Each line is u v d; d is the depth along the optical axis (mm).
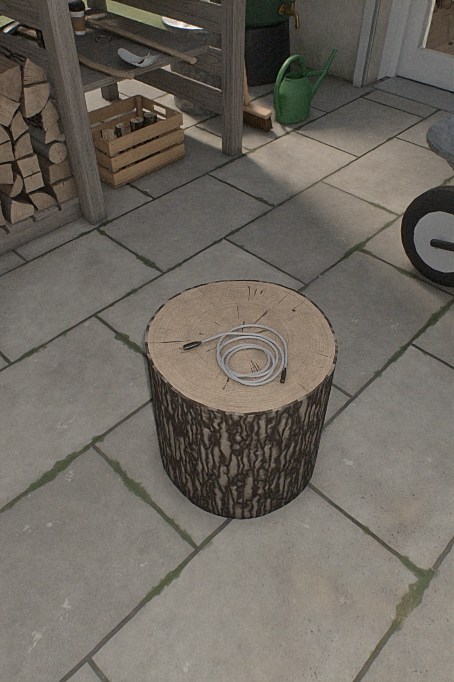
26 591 1138
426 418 1454
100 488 1306
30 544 1209
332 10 3009
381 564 1179
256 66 3027
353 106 2896
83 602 1122
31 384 1535
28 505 1275
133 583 1150
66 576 1160
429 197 1697
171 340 1098
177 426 1086
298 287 1837
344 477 1328
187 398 993
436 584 1149
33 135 1907
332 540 1216
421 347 1640
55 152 1910
